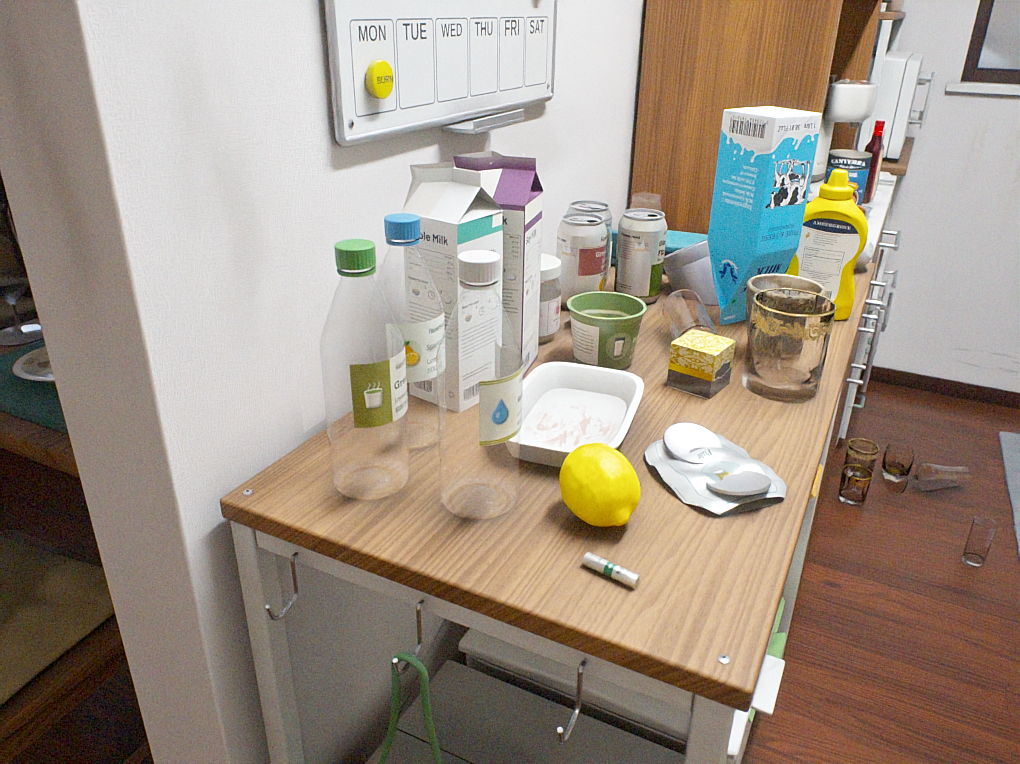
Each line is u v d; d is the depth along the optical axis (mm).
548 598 549
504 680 1070
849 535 2072
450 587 564
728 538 615
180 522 637
